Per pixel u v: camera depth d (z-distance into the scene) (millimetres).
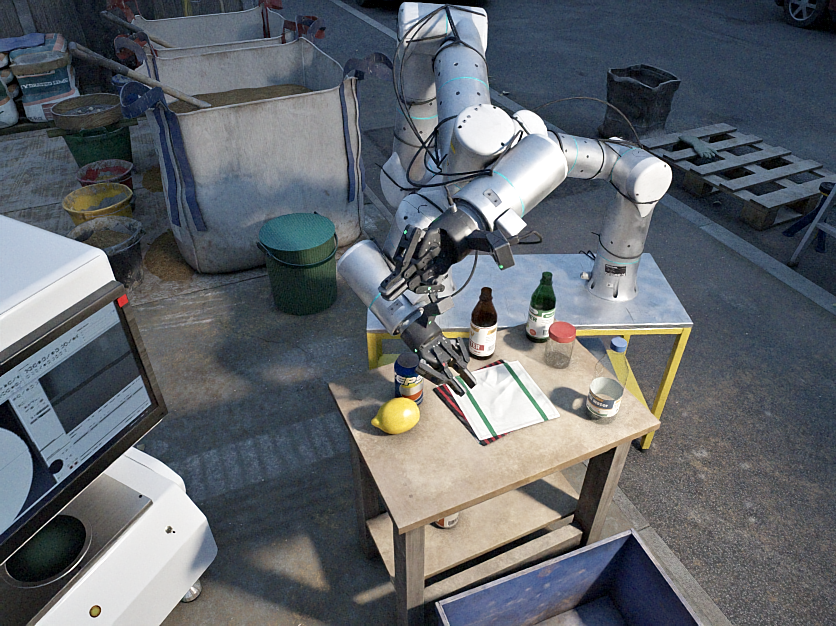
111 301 1027
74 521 1372
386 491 1165
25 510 983
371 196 3503
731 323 2581
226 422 2125
